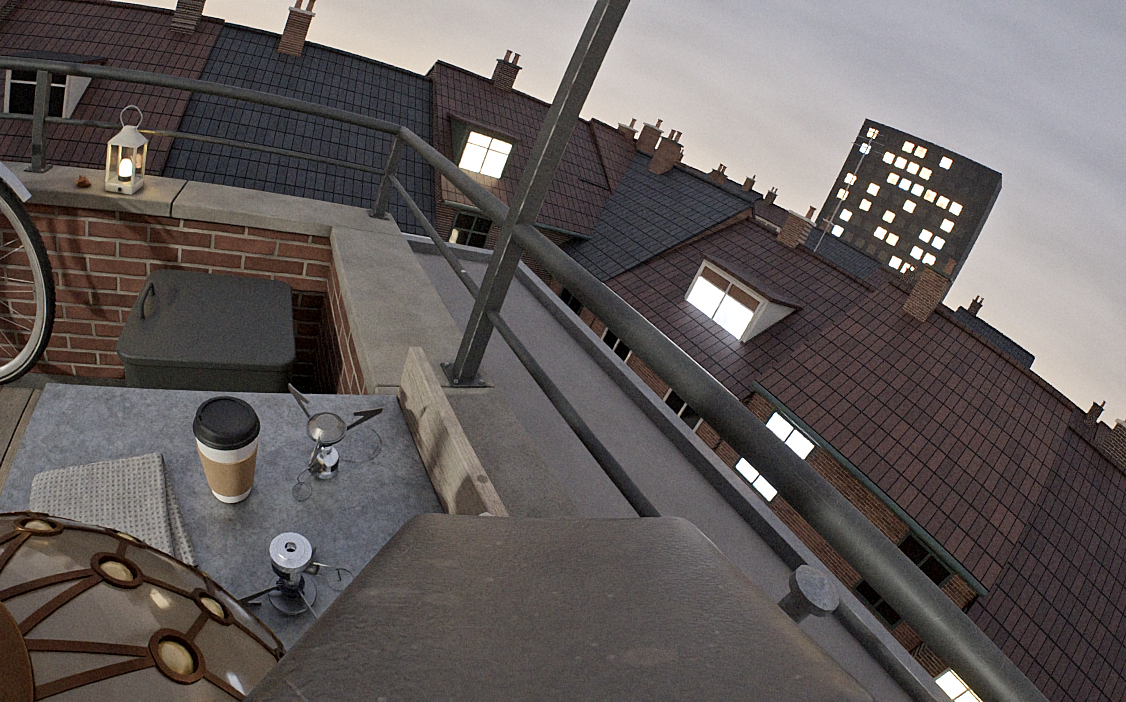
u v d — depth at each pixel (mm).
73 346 1029
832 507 350
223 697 72
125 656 57
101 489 289
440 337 1049
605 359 3111
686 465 2454
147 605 74
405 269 1303
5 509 209
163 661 65
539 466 797
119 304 1085
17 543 55
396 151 1517
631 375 2988
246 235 1249
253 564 336
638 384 2910
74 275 943
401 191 1386
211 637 86
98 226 934
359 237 1376
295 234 1344
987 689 204
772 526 2067
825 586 1223
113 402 380
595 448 607
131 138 893
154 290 894
